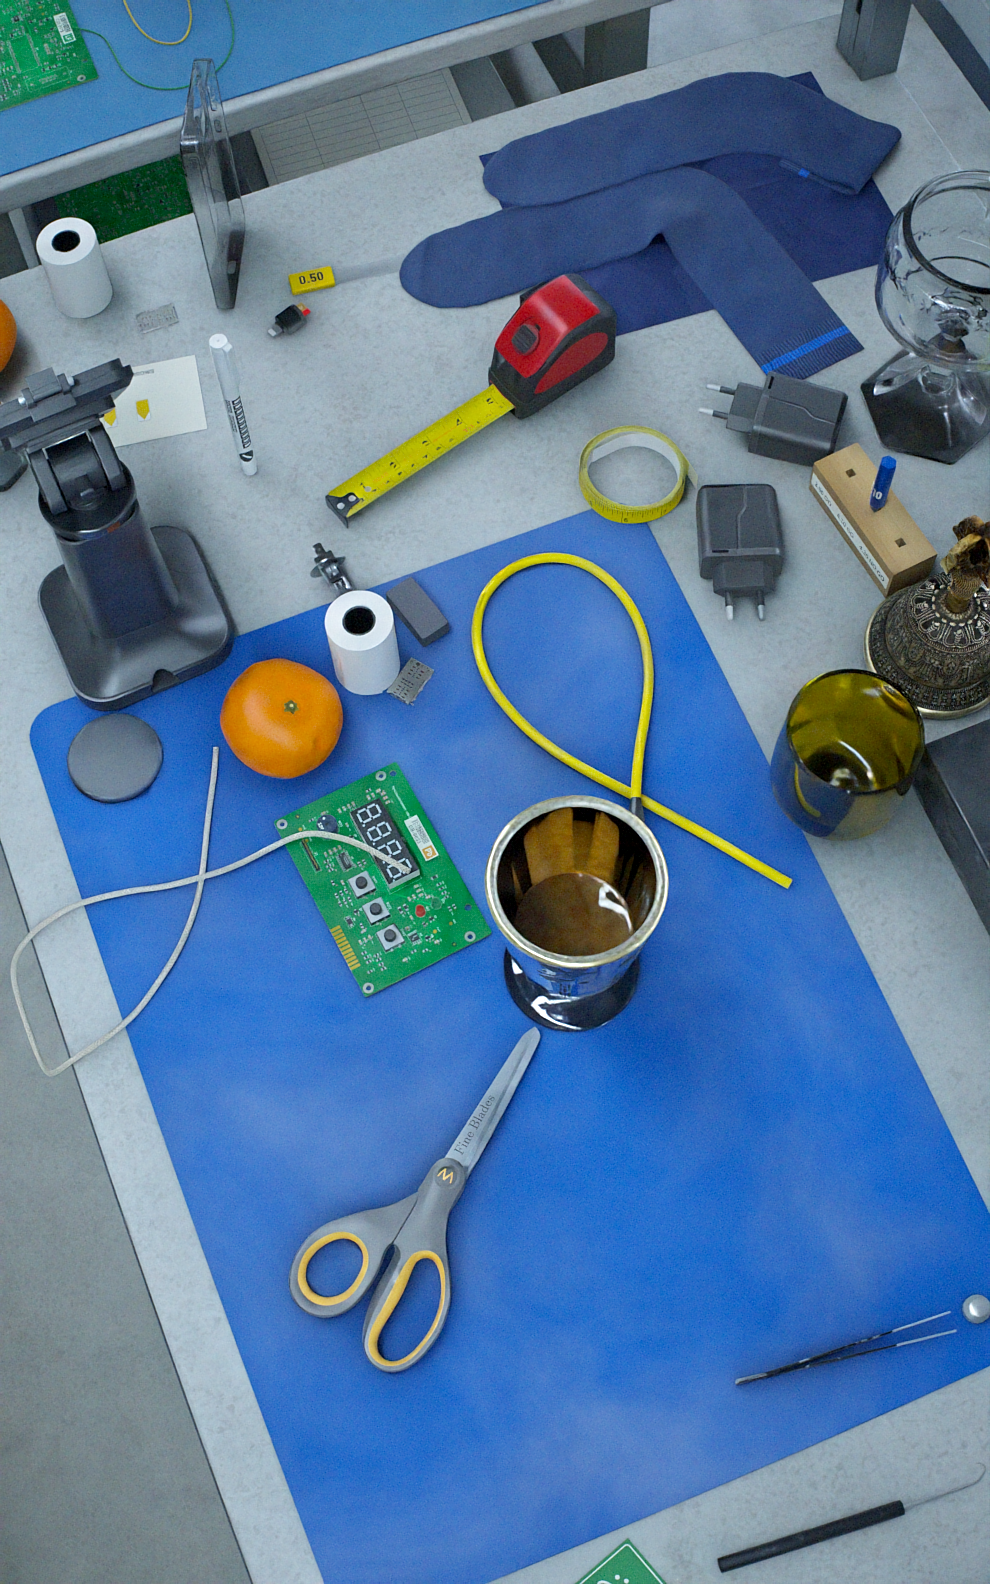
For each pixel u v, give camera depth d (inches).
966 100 96.79
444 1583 36.93
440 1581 36.94
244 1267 39.46
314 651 44.96
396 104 74.21
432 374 48.02
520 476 46.79
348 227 49.93
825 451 45.86
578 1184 40.00
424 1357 38.68
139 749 43.78
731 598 44.68
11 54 52.70
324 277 49.06
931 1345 38.52
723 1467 37.69
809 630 45.00
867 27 49.92
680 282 48.97
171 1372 72.95
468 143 50.98
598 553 45.82
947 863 42.67
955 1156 40.03
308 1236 39.69
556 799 37.40
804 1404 38.13
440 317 48.71
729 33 98.81
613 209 49.83
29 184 51.25
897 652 43.43
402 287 49.11
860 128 50.69
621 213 49.76
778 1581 36.86
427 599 44.93
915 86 97.20
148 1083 41.02
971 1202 39.64
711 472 46.74
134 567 41.46
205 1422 38.31
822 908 42.25
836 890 42.48
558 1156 40.24
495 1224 39.71
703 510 45.12
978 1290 38.93
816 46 52.21
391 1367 38.10
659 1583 36.87
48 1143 76.55
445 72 74.83
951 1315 38.74
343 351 48.36
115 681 43.93
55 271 47.22
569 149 50.68
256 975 41.92
